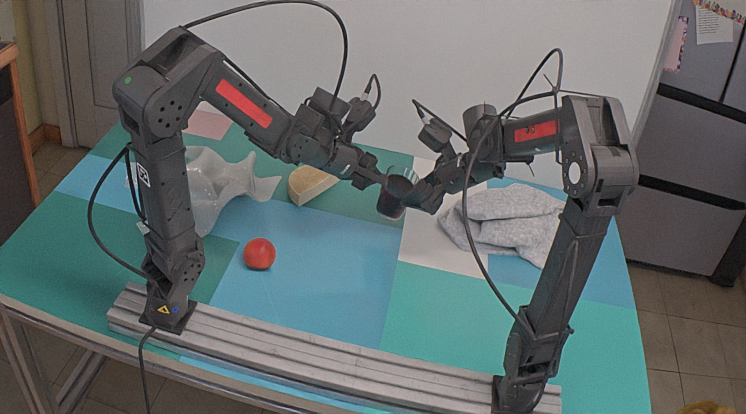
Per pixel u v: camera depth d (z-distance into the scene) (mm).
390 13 1169
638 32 956
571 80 1076
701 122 1518
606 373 779
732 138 1478
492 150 803
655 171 1688
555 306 621
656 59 957
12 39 2325
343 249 1066
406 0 1141
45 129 2682
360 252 1059
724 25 1322
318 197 1194
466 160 887
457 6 1104
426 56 1187
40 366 1158
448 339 880
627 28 964
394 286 985
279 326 867
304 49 1288
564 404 744
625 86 1025
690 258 1772
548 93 611
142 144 671
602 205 556
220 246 1073
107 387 1630
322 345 838
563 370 799
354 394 785
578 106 565
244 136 1381
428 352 861
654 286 1867
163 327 856
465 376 771
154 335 865
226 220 1134
